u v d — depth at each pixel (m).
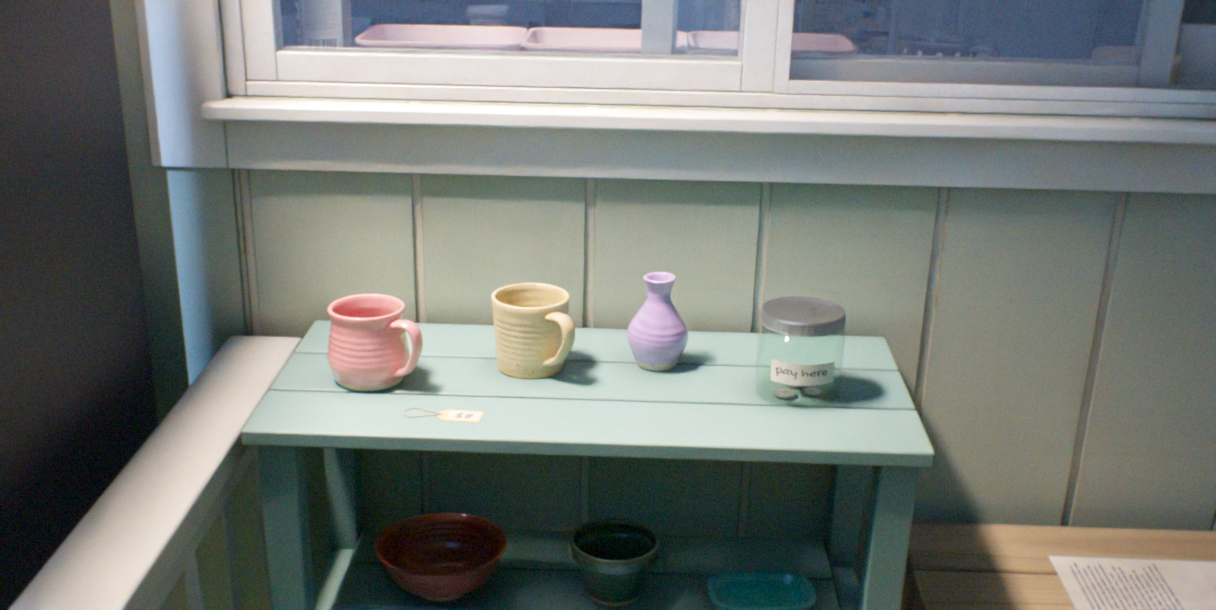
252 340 1.673
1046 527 1.719
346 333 1.453
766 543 1.745
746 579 1.641
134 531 1.230
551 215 1.635
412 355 1.455
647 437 1.383
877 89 1.565
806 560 1.707
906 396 1.491
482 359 1.572
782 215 1.622
